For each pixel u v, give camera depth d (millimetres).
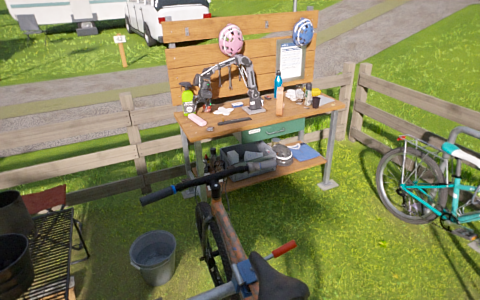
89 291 1894
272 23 2372
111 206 2614
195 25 2134
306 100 2415
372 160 3172
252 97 2283
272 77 2584
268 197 2681
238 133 2218
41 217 1838
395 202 2578
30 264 1401
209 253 1348
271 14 2336
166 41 2098
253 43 2377
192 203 2631
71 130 2235
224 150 2623
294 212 2502
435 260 2042
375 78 2962
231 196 2705
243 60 2114
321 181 2870
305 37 2419
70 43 9432
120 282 1948
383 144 3059
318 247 2171
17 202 1560
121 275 1995
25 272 1362
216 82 2388
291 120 2299
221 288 940
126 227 2387
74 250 2189
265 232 2313
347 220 2404
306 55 2633
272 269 780
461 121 2290
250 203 2615
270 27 2379
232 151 2553
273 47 2466
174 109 2507
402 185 2261
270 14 2333
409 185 2251
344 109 3336
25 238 1406
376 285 1889
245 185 2426
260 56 2452
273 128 2259
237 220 2435
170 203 2636
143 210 2561
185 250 2173
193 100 2117
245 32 2311
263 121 2186
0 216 1511
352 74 3196
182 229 2358
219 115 2298
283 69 2593
